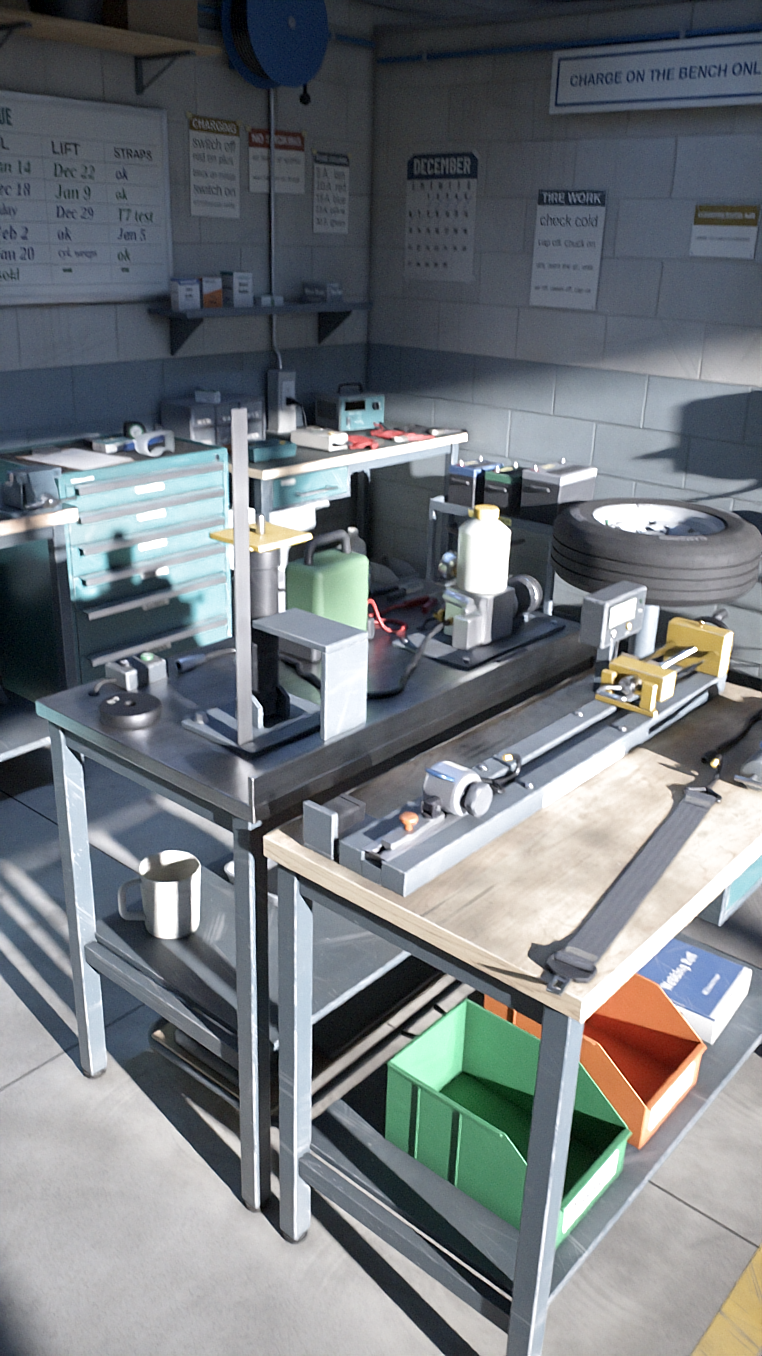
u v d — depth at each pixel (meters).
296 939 1.685
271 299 4.203
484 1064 1.991
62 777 2.021
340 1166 1.834
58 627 3.307
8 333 3.588
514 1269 1.659
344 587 2.209
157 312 3.939
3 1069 2.315
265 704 1.885
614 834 1.682
